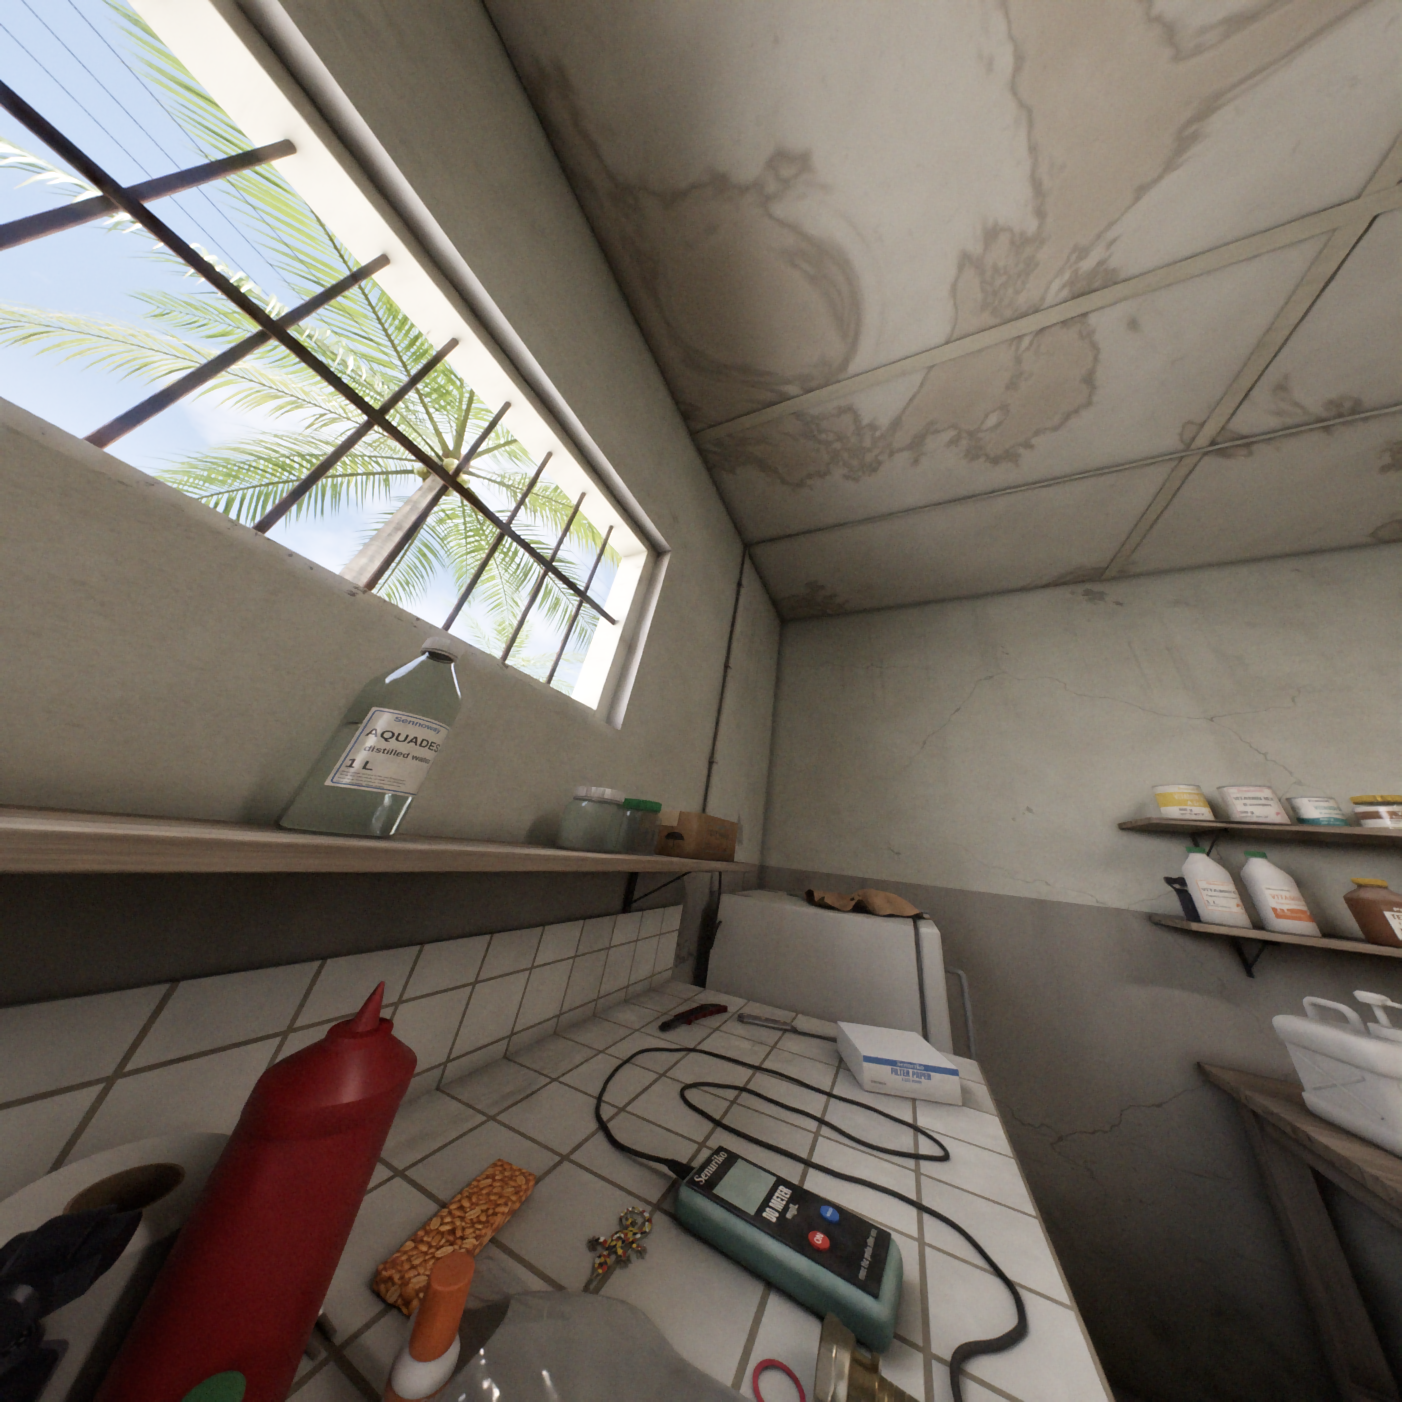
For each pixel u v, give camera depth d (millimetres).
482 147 645
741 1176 369
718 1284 300
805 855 1633
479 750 572
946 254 877
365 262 587
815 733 1885
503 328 678
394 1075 249
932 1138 488
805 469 1395
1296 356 976
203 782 342
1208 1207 926
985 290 924
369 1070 243
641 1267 306
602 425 886
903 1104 558
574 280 832
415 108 549
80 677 293
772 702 2020
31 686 276
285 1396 201
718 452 1370
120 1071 291
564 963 673
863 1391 230
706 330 1051
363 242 567
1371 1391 736
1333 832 1006
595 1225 335
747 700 1666
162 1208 229
